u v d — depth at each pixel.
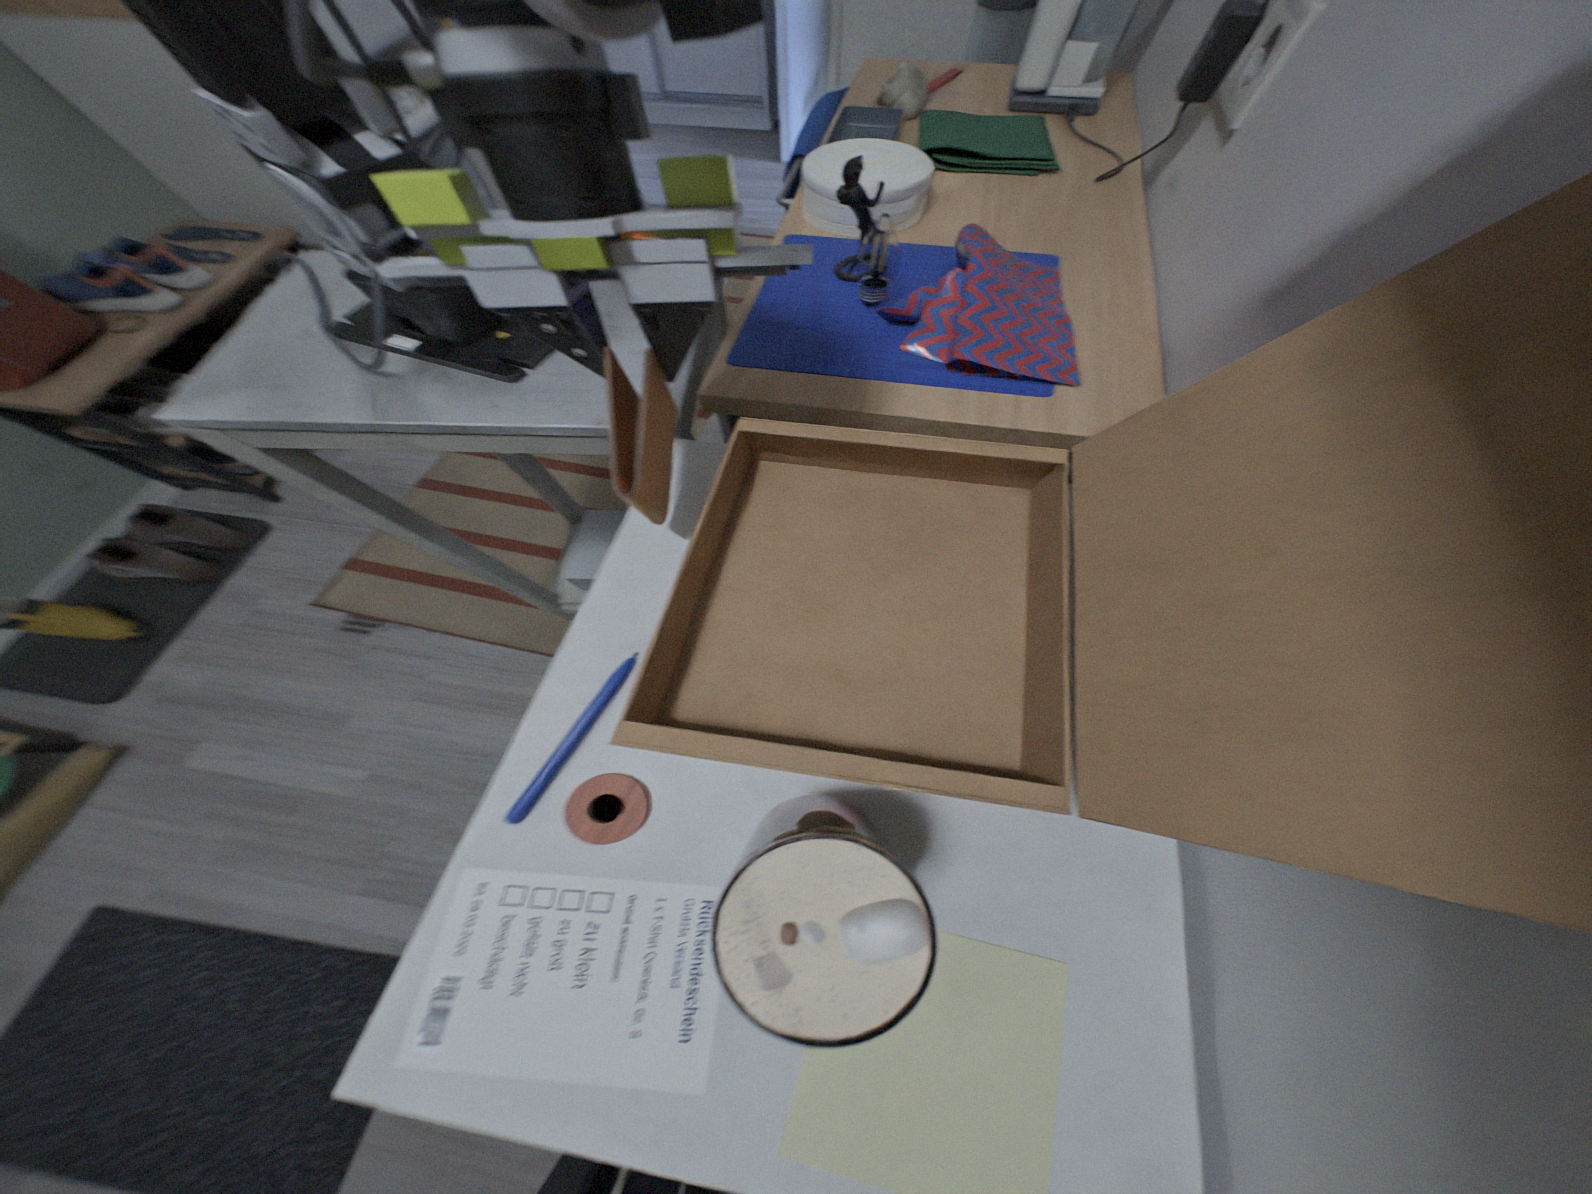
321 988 0.919
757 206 2.131
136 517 1.199
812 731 0.322
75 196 1.166
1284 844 0.173
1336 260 0.296
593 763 0.317
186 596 1.294
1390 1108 0.180
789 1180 0.231
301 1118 0.839
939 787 0.253
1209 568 0.233
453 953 0.272
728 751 0.263
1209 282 0.421
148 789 1.084
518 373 0.464
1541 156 0.207
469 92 0.182
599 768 0.316
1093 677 0.265
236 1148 0.823
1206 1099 0.249
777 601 0.365
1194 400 0.276
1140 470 0.290
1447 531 0.167
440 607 1.274
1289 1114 0.212
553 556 1.339
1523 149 0.214
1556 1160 0.143
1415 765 0.154
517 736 0.325
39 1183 0.810
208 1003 0.910
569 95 0.185
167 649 1.233
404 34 1.354
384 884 0.997
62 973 0.933
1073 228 0.552
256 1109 0.844
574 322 0.267
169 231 1.296
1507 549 0.154
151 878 1.006
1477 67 0.242
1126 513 0.287
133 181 1.245
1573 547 0.143
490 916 0.279
